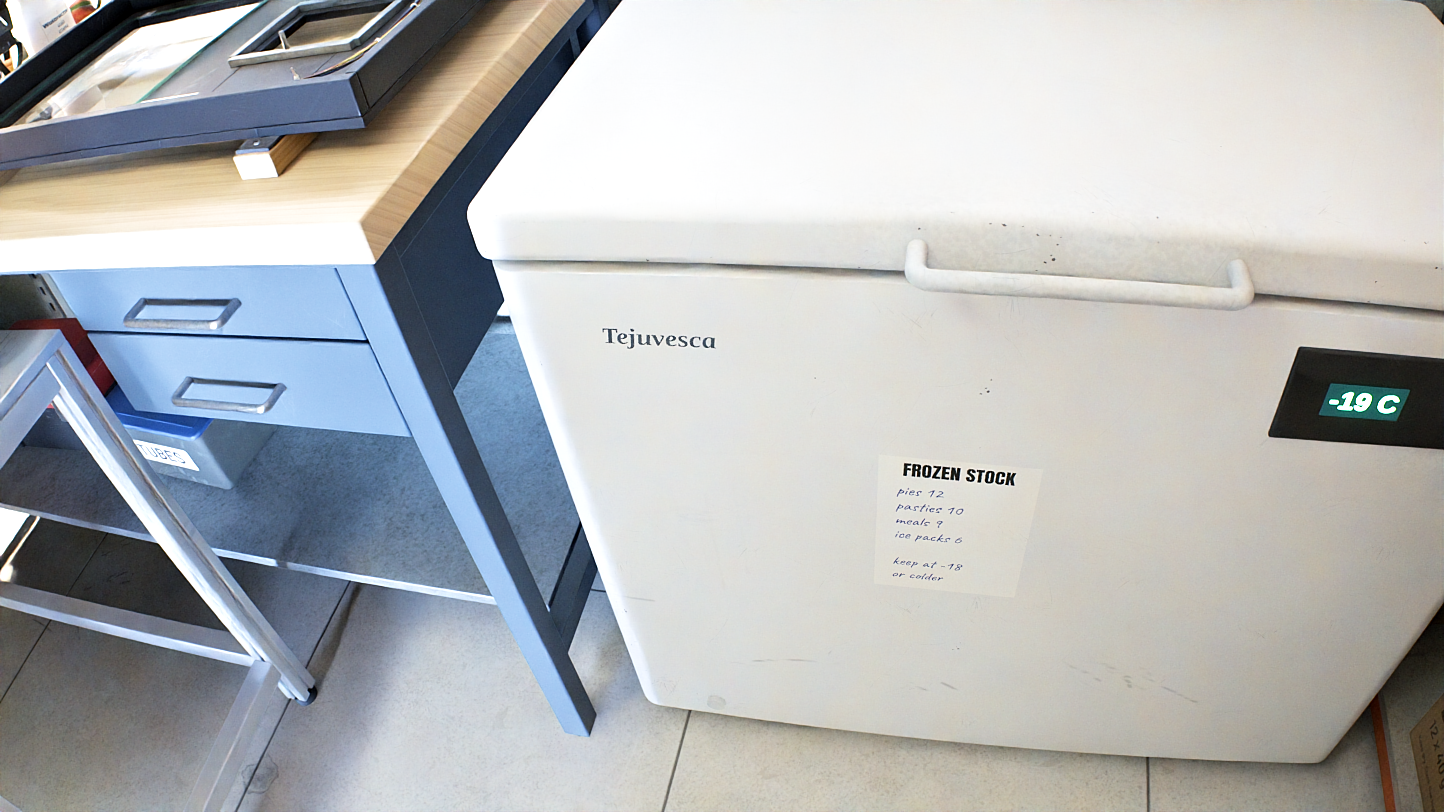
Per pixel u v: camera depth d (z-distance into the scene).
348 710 1.432
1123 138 0.718
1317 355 0.664
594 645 1.469
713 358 0.827
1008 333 0.734
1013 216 0.662
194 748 1.403
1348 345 0.654
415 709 1.421
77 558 1.748
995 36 0.875
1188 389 0.726
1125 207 0.651
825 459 0.885
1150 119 0.735
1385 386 0.665
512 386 1.604
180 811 1.321
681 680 1.255
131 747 1.413
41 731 1.448
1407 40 0.815
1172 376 0.722
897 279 0.729
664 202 0.730
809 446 0.878
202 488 1.534
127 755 1.402
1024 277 0.643
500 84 0.899
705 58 0.910
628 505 1.004
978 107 0.776
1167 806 1.144
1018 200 0.671
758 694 1.236
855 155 0.742
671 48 0.939
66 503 1.558
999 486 0.856
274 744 1.398
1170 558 0.872
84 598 1.666
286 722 1.426
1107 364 0.730
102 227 0.787
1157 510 0.831
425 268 0.935
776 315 0.777
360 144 0.800
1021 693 1.099
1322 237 0.603
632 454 0.944
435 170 0.800
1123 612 0.947
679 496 0.974
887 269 0.719
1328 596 0.858
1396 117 0.707
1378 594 0.838
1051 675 1.058
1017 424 0.799
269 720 1.431
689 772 1.297
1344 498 0.763
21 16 1.106
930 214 0.677
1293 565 0.839
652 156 0.782
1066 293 0.636
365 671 1.482
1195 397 0.730
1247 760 1.114
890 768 1.258
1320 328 0.651
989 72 0.821
